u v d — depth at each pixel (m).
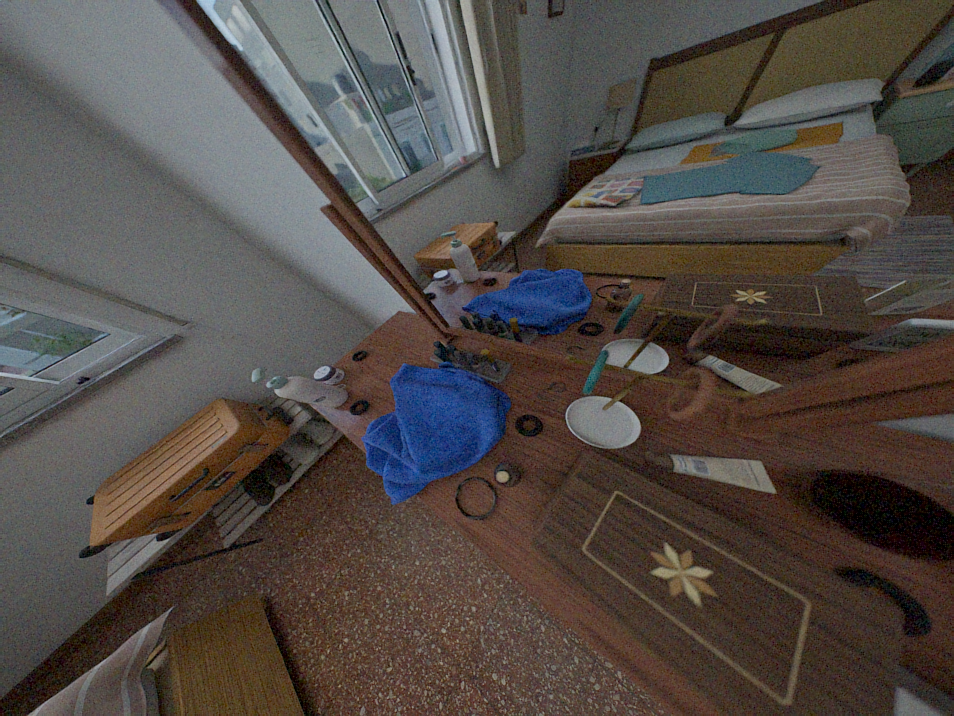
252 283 0.950
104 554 0.962
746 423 0.302
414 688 0.700
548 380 0.448
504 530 0.316
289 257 0.837
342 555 0.983
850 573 0.218
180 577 1.109
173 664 0.673
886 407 0.178
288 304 1.081
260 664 0.751
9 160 0.530
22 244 0.580
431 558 0.894
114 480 0.777
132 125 0.469
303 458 1.146
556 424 0.389
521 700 0.636
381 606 0.843
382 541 0.977
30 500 0.759
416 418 0.429
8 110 0.509
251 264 0.922
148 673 0.652
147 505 0.674
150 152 0.549
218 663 0.711
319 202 0.418
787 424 0.257
